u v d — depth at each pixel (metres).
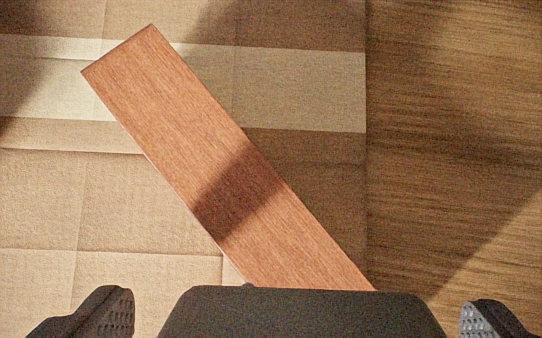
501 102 0.288
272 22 0.288
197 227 0.260
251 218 0.191
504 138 0.283
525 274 0.267
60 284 0.251
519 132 0.284
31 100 0.271
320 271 0.187
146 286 0.252
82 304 0.142
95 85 0.200
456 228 0.271
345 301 0.060
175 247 0.257
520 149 0.282
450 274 0.265
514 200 0.275
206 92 0.201
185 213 0.261
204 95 0.201
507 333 0.128
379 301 0.060
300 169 0.269
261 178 0.194
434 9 0.299
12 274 0.251
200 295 0.061
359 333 0.052
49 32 0.280
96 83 0.200
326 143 0.273
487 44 0.296
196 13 0.287
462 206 0.273
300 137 0.273
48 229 0.257
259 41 0.285
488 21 0.299
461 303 0.262
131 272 0.254
